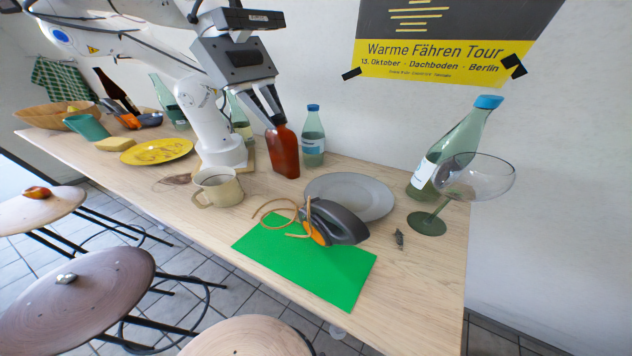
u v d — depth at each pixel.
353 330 0.274
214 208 0.466
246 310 1.061
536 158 0.423
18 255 1.324
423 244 0.386
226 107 0.793
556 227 0.508
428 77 0.410
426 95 0.436
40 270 1.242
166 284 1.172
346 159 0.649
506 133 0.416
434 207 0.469
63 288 0.552
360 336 0.269
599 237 0.476
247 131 0.674
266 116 0.429
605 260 0.509
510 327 0.955
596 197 0.422
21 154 1.595
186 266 1.262
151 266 0.609
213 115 0.482
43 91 1.545
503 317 0.928
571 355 0.874
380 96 0.483
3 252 1.343
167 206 0.471
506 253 0.646
